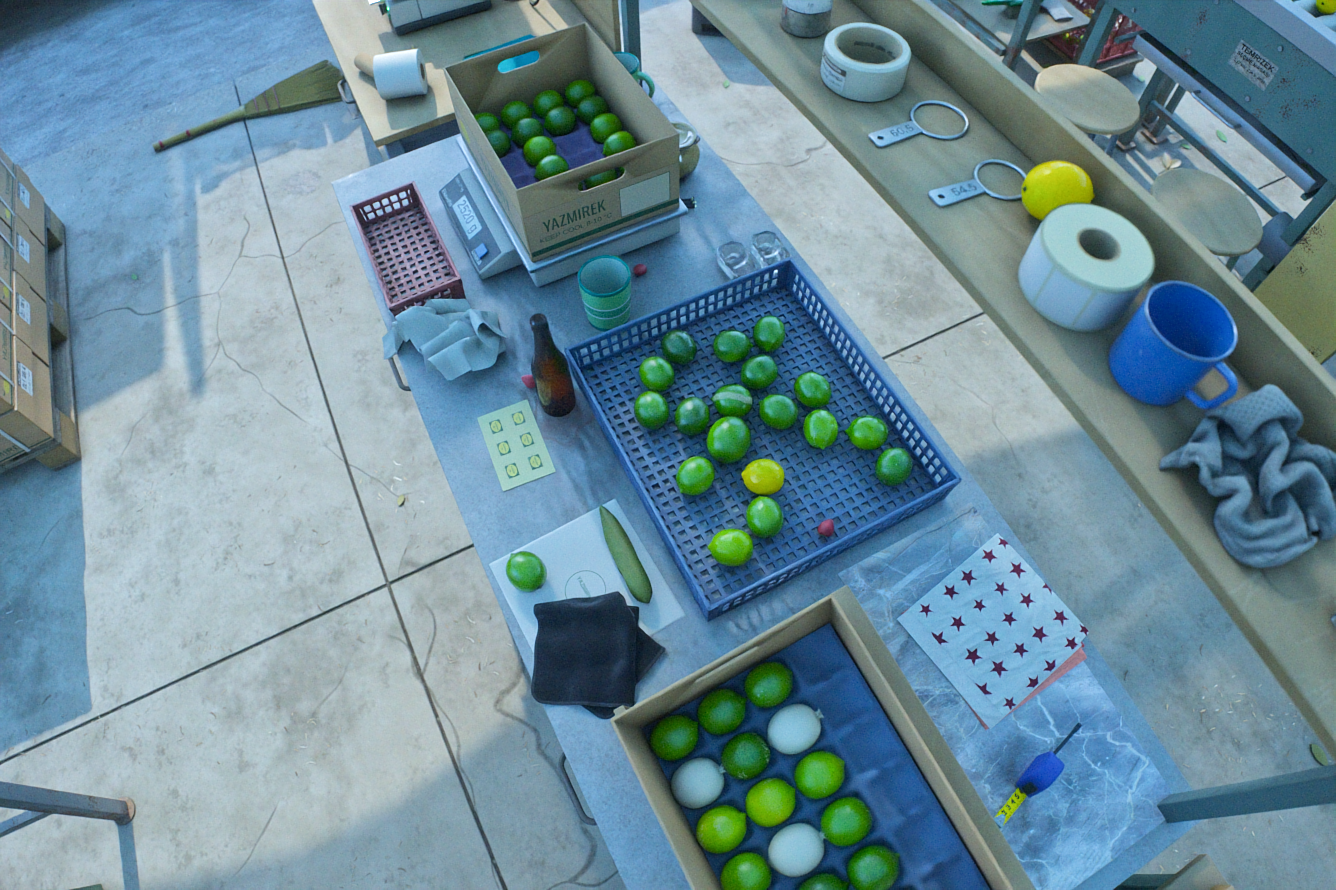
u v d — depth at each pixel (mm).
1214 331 621
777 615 1122
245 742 1827
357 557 2055
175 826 1729
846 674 975
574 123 1462
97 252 2643
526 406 1297
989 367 2297
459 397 1310
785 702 980
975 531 1172
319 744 1825
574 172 1218
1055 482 2112
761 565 1154
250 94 3046
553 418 1286
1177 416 646
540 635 1110
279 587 2018
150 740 1827
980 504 1196
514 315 1390
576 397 1304
